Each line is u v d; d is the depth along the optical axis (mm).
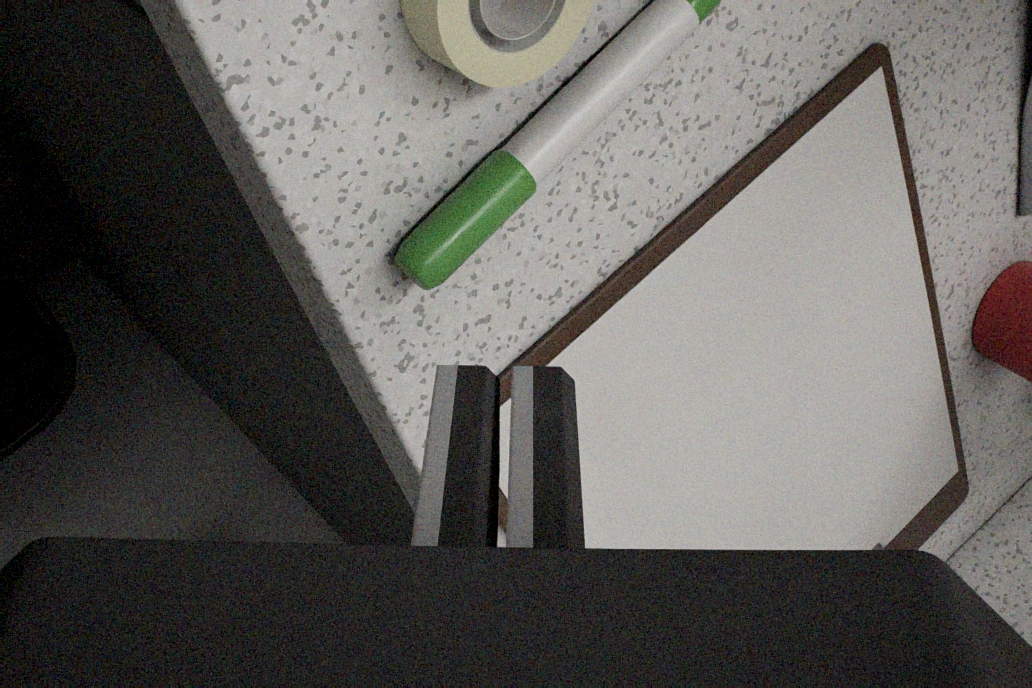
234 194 478
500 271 448
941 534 743
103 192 783
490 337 459
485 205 409
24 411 972
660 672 120
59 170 908
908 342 619
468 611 126
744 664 121
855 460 637
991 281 650
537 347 471
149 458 1032
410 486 498
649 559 133
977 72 564
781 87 491
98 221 903
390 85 388
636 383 511
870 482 656
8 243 1294
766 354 553
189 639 123
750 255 518
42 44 628
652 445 534
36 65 688
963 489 726
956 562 759
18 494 1046
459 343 451
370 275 415
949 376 659
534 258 455
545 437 176
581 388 493
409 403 450
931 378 647
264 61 360
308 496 900
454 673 120
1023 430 749
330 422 624
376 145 395
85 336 1163
